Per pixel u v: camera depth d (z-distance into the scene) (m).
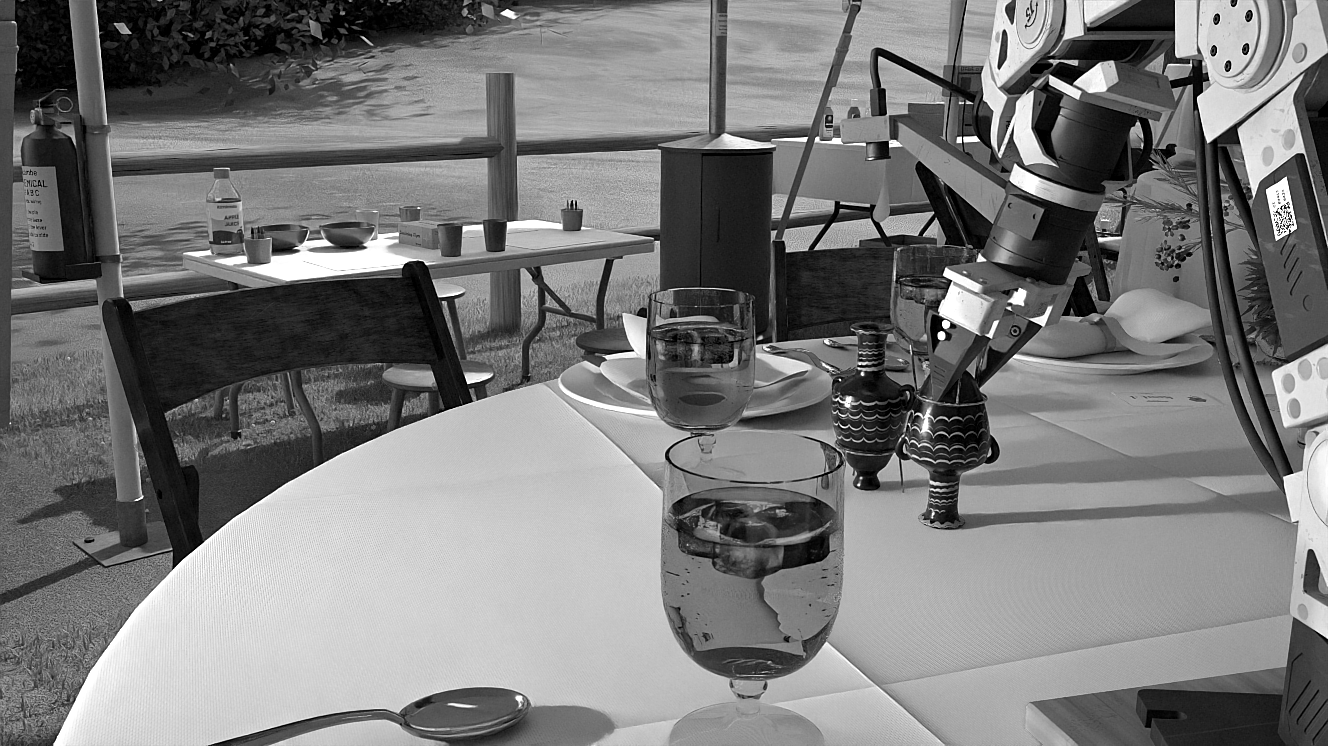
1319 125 0.533
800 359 1.351
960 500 0.918
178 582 0.764
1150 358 1.335
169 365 1.557
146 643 0.684
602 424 1.104
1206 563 0.805
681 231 4.844
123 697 0.626
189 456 3.549
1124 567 0.798
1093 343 1.335
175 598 0.742
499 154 5.042
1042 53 0.740
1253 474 0.981
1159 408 1.168
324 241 3.818
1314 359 0.513
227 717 0.608
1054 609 0.735
